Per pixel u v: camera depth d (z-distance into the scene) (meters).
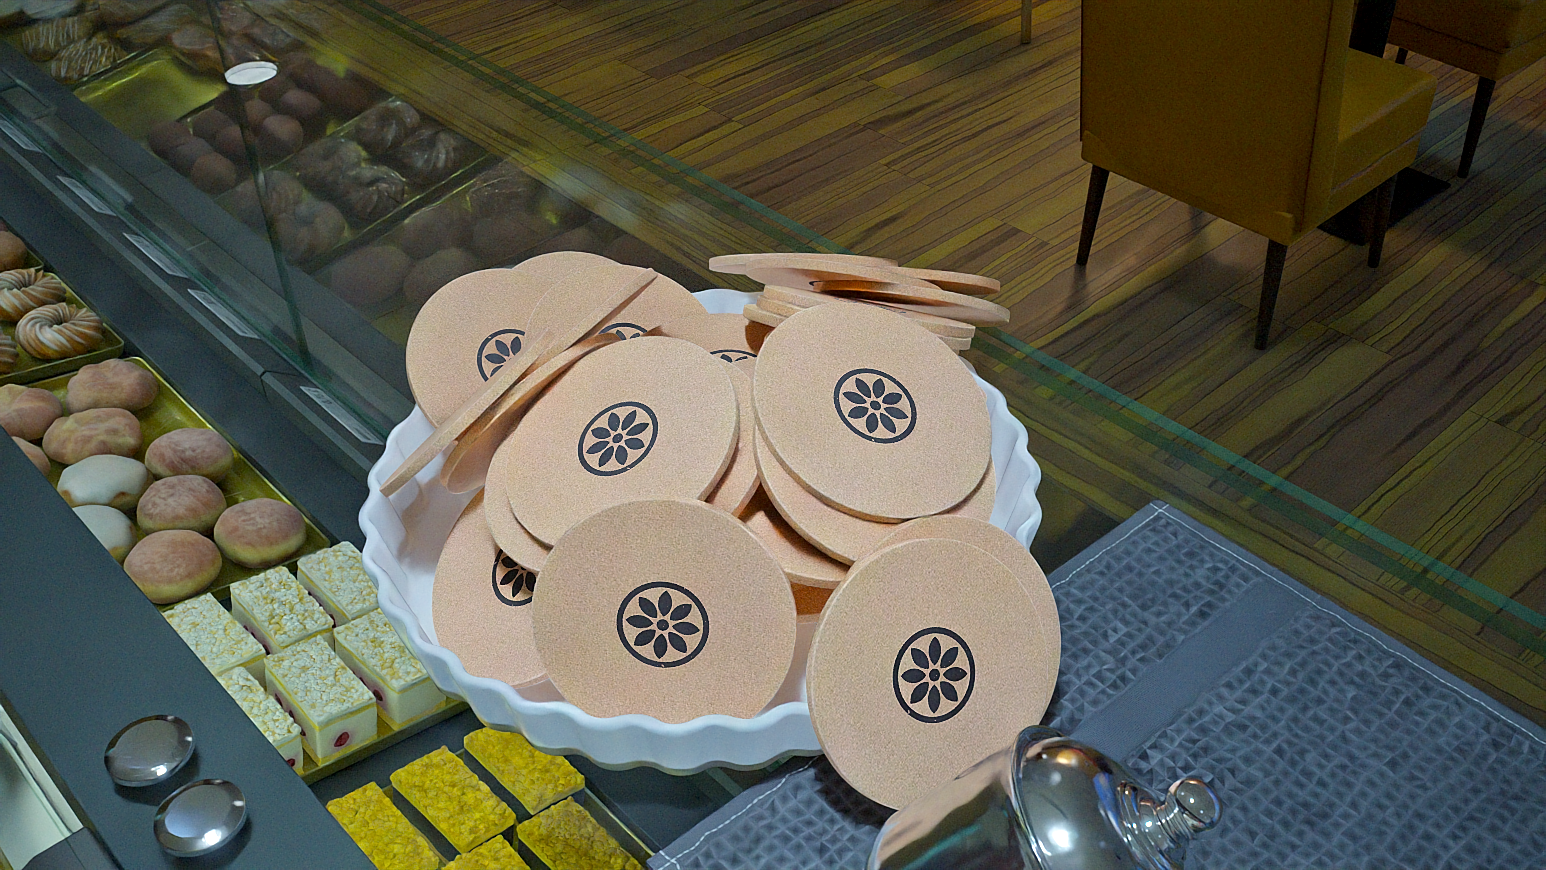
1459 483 2.790
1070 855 0.415
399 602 0.608
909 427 0.583
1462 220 3.525
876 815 0.550
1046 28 4.438
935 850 0.437
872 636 0.535
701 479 0.559
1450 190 3.636
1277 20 2.678
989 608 0.555
